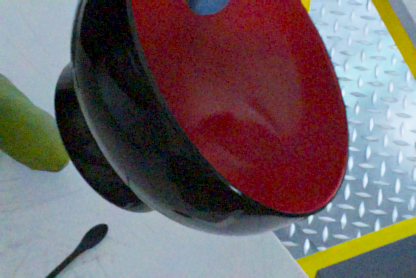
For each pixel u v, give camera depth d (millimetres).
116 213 703
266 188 433
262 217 381
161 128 361
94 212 702
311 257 1560
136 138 367
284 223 392
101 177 414
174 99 449
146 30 441
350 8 2007
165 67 448
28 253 689
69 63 431
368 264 1430
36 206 703
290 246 1791
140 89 360
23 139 679
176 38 450
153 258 689
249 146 449
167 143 362
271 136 451
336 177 423
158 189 376
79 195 708
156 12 442
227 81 458
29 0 775
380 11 778
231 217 380
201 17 452
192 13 451
